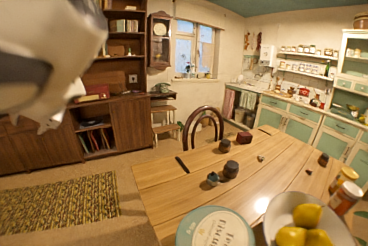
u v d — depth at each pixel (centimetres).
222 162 56.0
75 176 126.0
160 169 51.4
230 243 20.1
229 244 19.9
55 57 8.6
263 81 237.0
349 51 85.0
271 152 61.8
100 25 9.7
